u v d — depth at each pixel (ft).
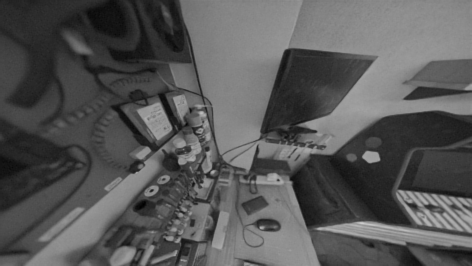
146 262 0.635
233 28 0.879
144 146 0.864
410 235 1.846
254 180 2.293
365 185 1.704
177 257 1.030
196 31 0.929
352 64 1.135
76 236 0.614
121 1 0.415
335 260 2.815
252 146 1.838
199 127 1.310
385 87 1.520
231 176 2.622
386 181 1.473
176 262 1.003
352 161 1.946
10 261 0.392
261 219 1.802
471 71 1.014
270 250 1.533
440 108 1.595
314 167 2.595
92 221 0.676
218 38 0.939
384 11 1.080
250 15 0.816
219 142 1.951
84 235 0.648
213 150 2.159
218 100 1.359
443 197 1.408
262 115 1.418
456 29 1.091
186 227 1.227
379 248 2.747
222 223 1.442
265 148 2.843
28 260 0.445
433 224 1.236
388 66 1.364
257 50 0.954
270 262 1.437
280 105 1.078
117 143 0.709
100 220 0.717
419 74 1.319
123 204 0.854
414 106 1.628
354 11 1.107
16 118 0.384
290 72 0.852
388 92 1.555
